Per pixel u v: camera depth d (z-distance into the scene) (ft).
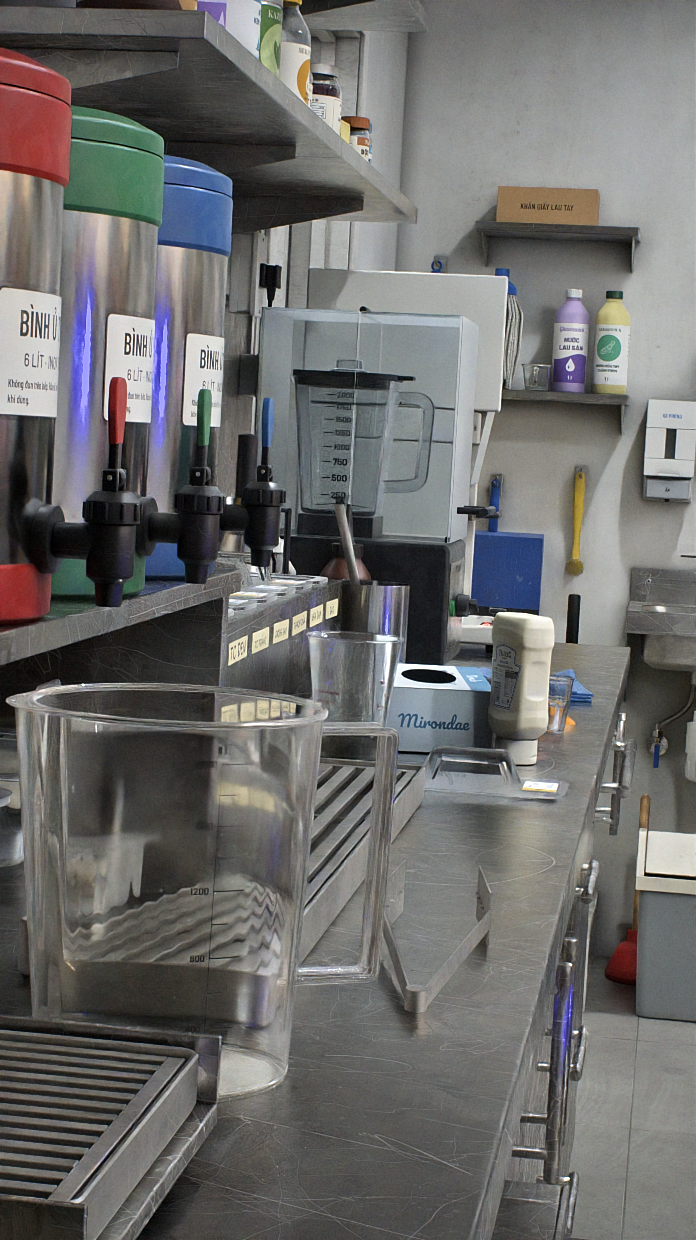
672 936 15.292
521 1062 3.656
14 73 4.078
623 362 16.492
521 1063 3.653
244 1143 3.140
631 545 16.966
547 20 16.774
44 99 4.152
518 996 4.063
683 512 16.886
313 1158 3.091
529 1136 6.791
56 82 4.197
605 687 9.448
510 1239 3.723
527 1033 3.822
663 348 16.819
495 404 10.615
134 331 4.961
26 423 4.201
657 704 17.024
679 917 15.269
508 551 16.934
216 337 5.778
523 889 5.047
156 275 5.119
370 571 9.549
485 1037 3.770
